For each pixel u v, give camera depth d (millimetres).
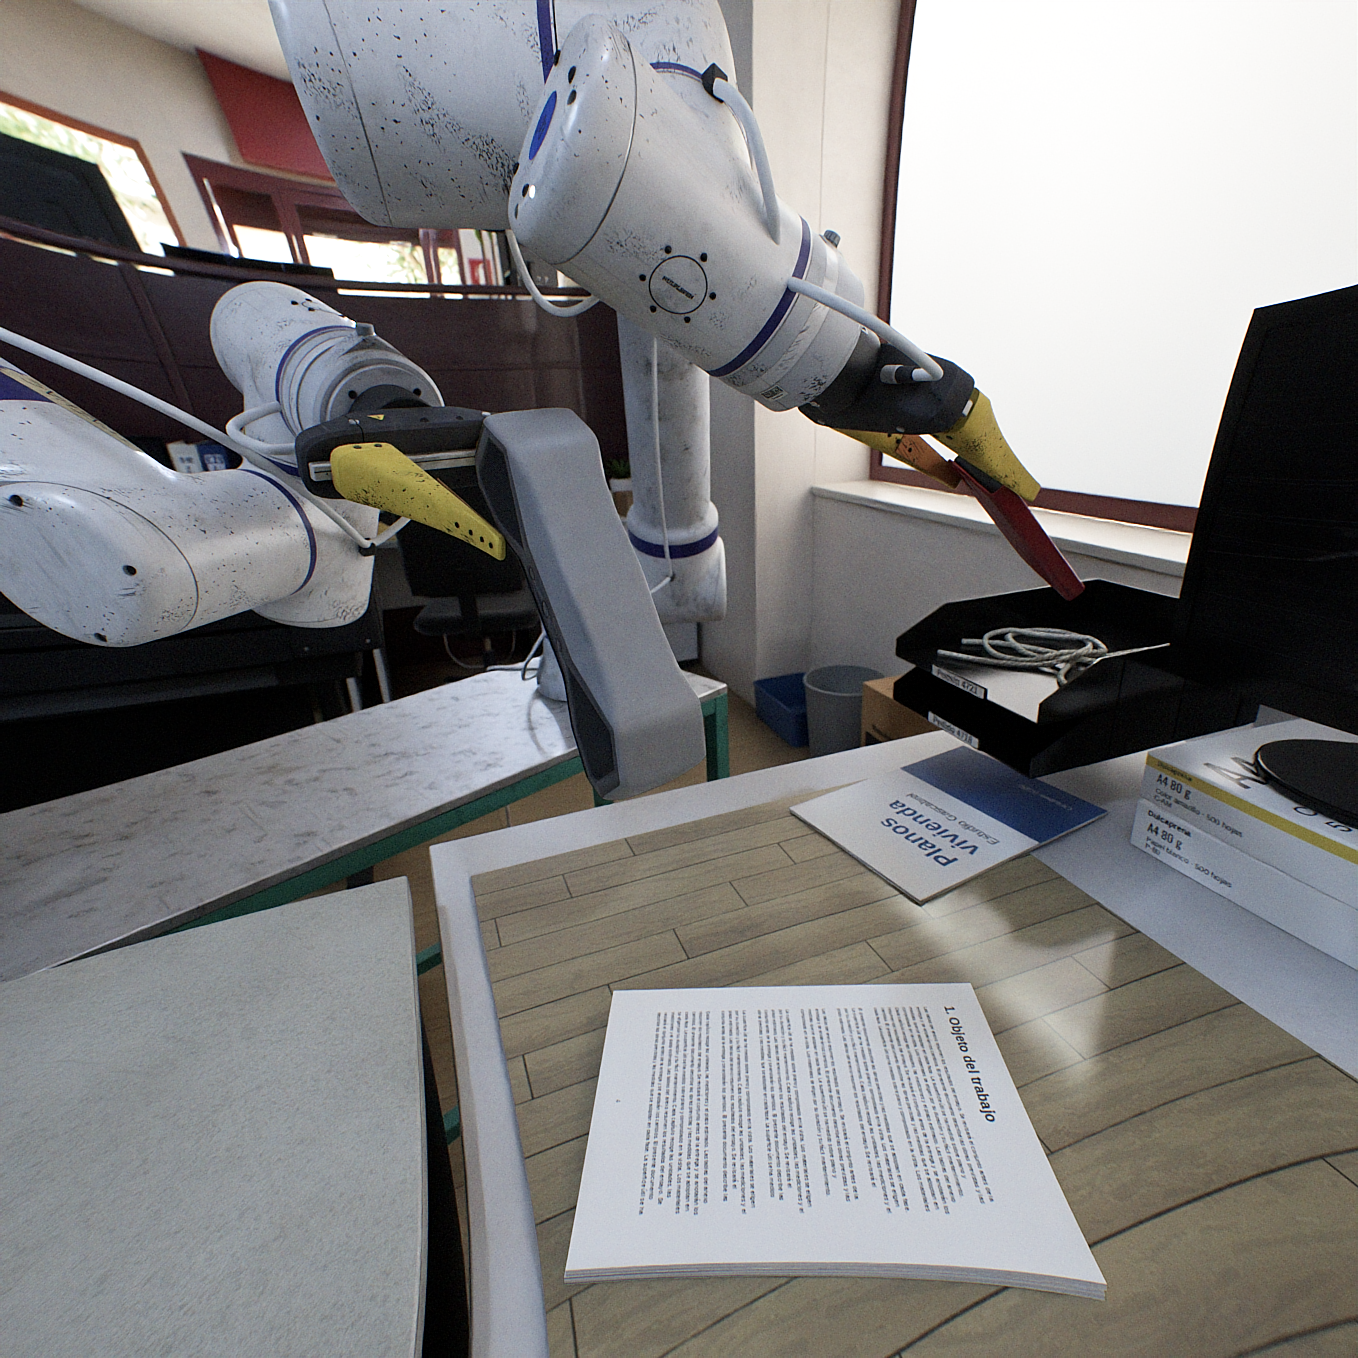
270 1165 484
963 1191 487
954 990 638
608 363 3775
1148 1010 630
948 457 2640
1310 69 1664
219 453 2927
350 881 2004
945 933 717
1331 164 1625
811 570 3096
